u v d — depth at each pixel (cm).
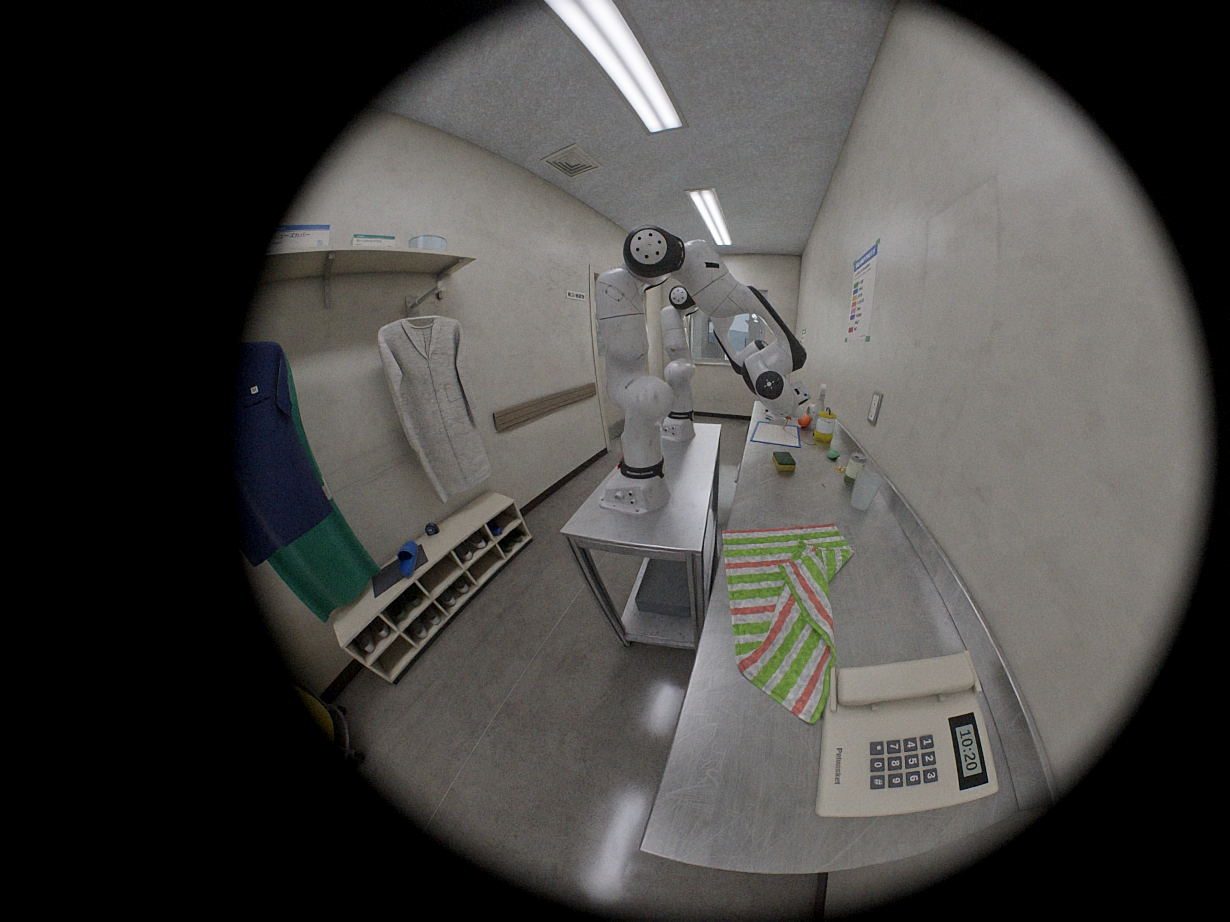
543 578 111.0
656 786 35.9
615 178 123.6
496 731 36.5
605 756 42.6
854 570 41.8
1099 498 9.7
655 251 35.7
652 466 61.9
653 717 59.7
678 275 45.1
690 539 56.1
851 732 15.5
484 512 105.1
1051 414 17.7
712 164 116.8
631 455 59.2
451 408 85.9
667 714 61.5
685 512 65.5
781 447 97.7
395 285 48.0
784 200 159.4
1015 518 22.5
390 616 42.5
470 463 99.5
